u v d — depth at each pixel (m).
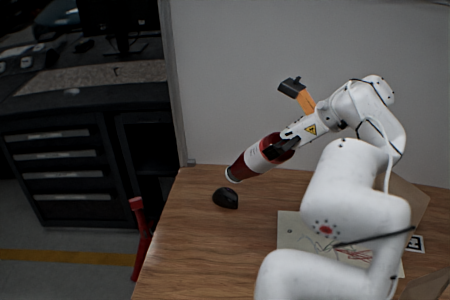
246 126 1.422
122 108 1.635
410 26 0.965
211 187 1.520
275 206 1.455
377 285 0.499
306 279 0.520
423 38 0.992
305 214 0.511
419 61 1.071
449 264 1.301
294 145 0.787
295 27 1.041
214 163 1.602
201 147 1.533
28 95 1.759
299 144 0.780
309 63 1.155
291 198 1.481
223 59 1.175
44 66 1.983
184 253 1.327
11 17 5.755
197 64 1.199
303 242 1.352
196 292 1.237
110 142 1.831
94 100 1.643
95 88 1.728
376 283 0.500
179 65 1.206
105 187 2.130
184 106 1.363
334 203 0.484
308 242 1.352
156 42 2.119
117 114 1.689
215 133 1.465
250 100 1.317
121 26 1.874
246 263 1.301
